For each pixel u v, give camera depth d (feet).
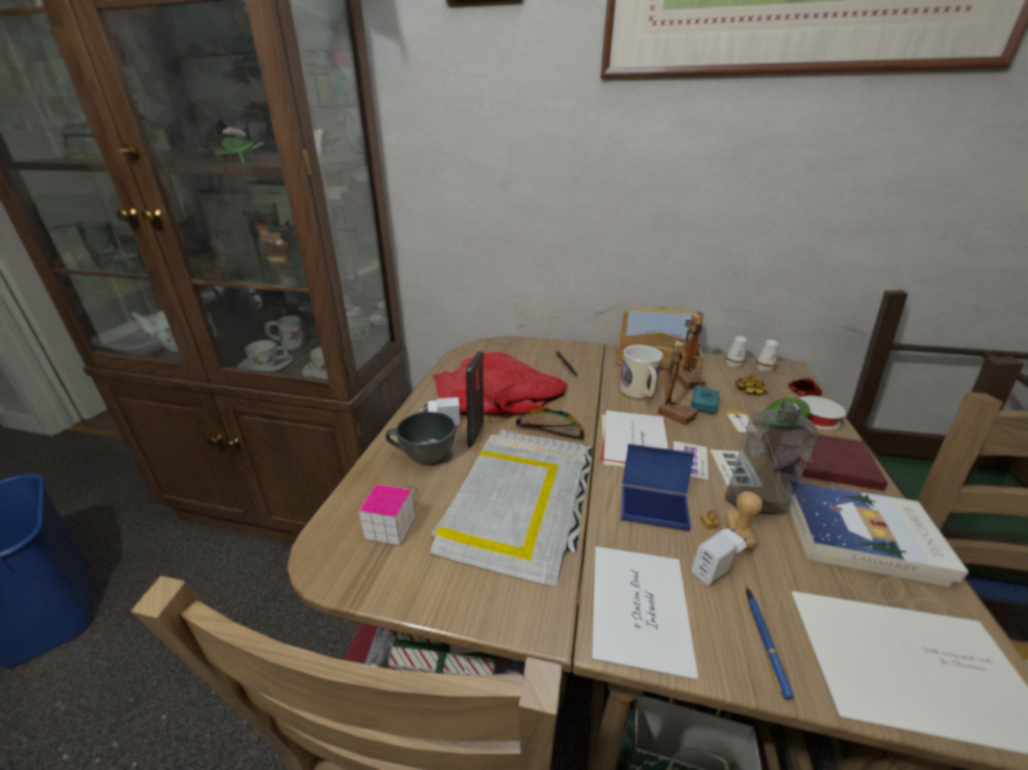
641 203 3.642
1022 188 3.058
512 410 3.105
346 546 2.190
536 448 2.758
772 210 3.455
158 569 4.988
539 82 3.408
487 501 2.366
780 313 3.798
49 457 6.676
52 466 6.500
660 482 2.434
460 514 2.288
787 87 3.089
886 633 1.799
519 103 3.504
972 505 2.545
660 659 1.712
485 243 4.095
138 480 6.237
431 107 3.662
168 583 1.401
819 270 3.577
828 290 3.630
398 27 3.449
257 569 4.983
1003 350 3.547
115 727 3.683
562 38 3.247
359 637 2.742
